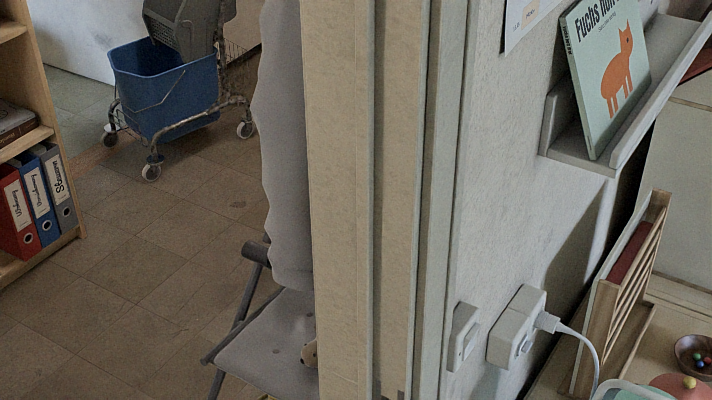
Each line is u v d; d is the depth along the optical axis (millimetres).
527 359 1464
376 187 795
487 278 1075
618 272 1375
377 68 719
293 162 1020
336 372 993
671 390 1296
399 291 855
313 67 759
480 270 1036
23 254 2660
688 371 1495
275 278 1200
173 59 3353
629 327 1598
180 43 3028
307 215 1086
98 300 2640
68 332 2528
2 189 2506
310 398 1705
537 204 1175
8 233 2627
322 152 811
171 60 3349
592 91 1039
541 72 991
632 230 1449
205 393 2334
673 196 1618
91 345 2484
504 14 823
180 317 2576
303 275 1162
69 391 2343
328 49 738
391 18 684
